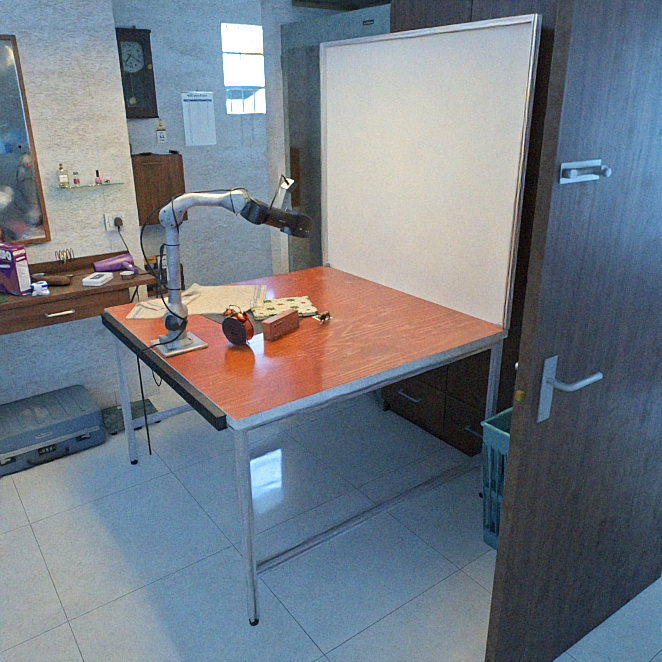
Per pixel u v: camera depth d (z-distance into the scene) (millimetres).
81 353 3150
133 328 2314
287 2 3274
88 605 2014
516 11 2086
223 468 2760
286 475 2704
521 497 1412
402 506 2491
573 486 1542
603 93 1148
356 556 2220
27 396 3048
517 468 1369
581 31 1063
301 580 2111
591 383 1441
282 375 1907
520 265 2302
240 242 4785
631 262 1384
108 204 3017
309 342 2165
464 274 2399
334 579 2114
